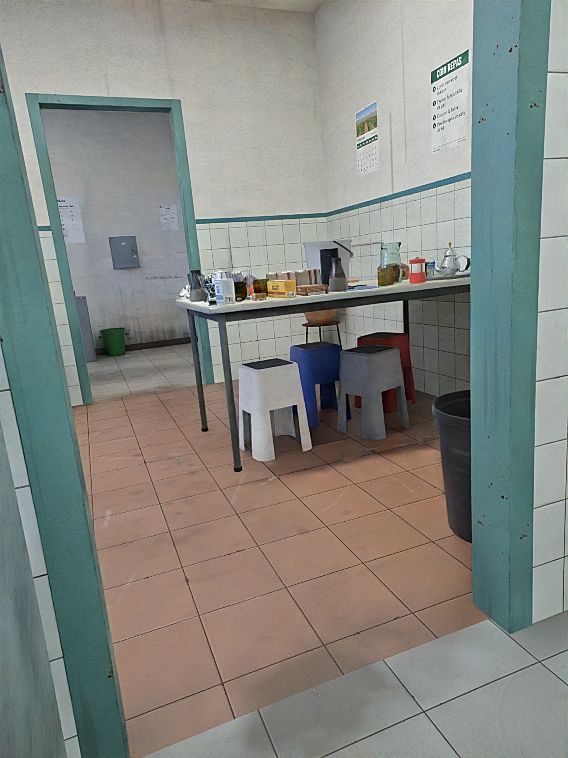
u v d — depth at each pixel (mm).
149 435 2969
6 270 724
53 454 789
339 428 2749
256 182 4031
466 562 1521
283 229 4169
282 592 1452
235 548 1697
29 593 767
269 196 4087
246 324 4197
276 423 2748
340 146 3904
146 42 3595
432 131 2932
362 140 3607
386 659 1186
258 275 4161
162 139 6137
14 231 719
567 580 1280
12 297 732
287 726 1040
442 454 1644
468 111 2665
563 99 1021
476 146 1087
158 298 6436
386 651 1209
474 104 1076
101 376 4895
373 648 1221
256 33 3843
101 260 6125
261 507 1967
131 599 1482
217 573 1568
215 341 4128
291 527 1800
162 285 6426
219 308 2120
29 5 3329
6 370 746
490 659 1164
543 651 1177
